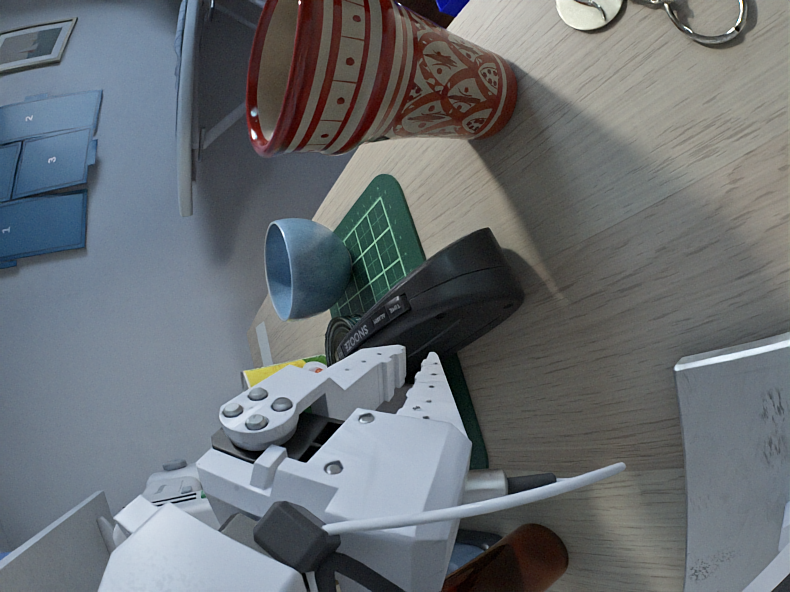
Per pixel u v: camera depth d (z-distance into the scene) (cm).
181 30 73.8
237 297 98.6
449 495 7.3
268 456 8.1
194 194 100.7
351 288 34.0
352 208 31.8
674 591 10.3
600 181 13.6
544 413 17.7
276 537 5.0
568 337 16.1
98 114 89.8
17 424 56.7
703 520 9.0
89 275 78.7
